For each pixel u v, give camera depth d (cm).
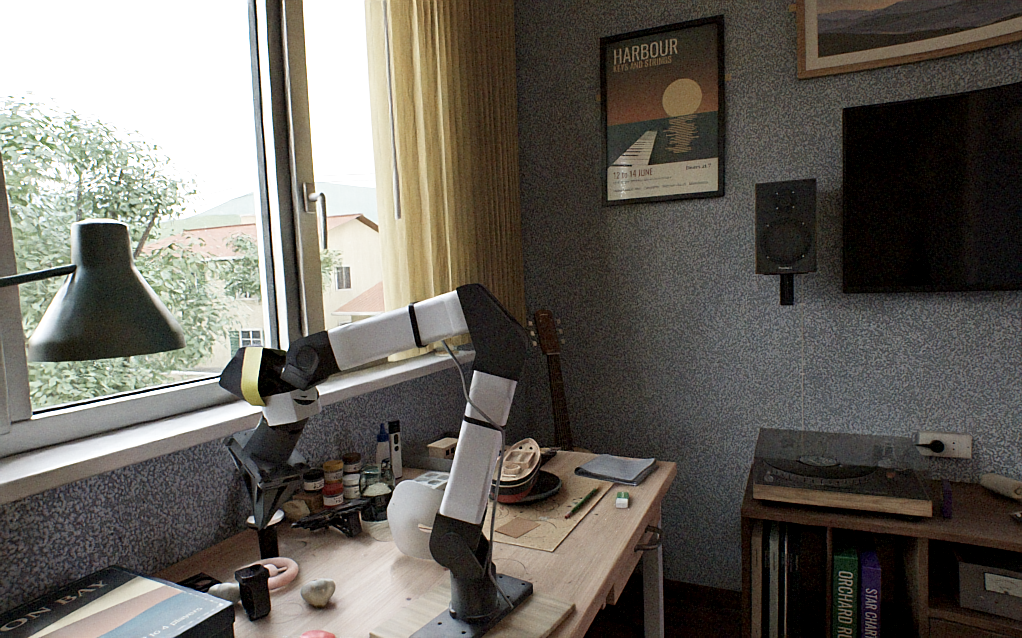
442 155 176.1
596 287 230.6
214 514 114.6
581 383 236.8
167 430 104.1
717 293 212.3
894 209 181.6
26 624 77.1
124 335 60.1
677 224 215.9
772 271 182.5
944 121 174.3
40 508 87.8
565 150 230.9
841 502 161.6
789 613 170.8
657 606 147.6
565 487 133.1
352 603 89.9
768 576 172.3
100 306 60.2
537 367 244.2
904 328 189.8
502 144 212.6
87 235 61.6
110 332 59.5
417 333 78.1
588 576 95.0
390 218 154.7
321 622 85.2
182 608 78.4
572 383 238.3
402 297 160.0
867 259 185.8
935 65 180.3
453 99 181.7
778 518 165.9
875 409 195.2
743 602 172.6
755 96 201.7
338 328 78.6
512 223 218.6
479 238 195.2
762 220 182.4
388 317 78.5
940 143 175.2
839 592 164.2
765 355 207.7
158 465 104.3
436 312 77.6
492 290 207.5
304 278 142.9
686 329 217.8
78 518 92.4
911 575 162.7
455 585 80.8
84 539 93.3
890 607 190.4
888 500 156.8
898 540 184.0
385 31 145.8
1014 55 173.3
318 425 139.2
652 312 222.4
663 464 147.3
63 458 88.8
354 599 91.0
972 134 172.0
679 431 222.4
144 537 101.9
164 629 73.6
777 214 180.6
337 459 145.2
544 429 245.5
